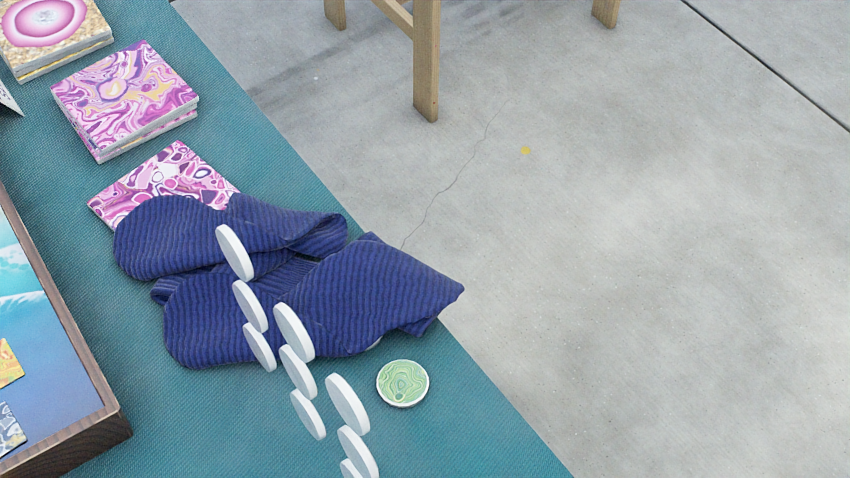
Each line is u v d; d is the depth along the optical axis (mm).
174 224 835
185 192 869
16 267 821
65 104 910
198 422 750
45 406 746
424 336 794
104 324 800
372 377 773
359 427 570
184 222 832
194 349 773
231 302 793
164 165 887
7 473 680
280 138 917
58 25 973
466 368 778
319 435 691
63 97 915
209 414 754
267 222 820
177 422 750
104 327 798
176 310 792
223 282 791
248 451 736
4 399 749
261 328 677
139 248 827
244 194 844
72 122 918
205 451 736
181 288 789
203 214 831
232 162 900
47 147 911
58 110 938
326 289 796
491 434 745
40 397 751
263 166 897
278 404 759
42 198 875
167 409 756
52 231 854
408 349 788
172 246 817
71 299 813
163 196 854
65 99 913
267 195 878
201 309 792
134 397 762
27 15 982
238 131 922
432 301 787
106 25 972
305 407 685
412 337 794
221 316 790
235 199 837
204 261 804
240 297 685
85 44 972
